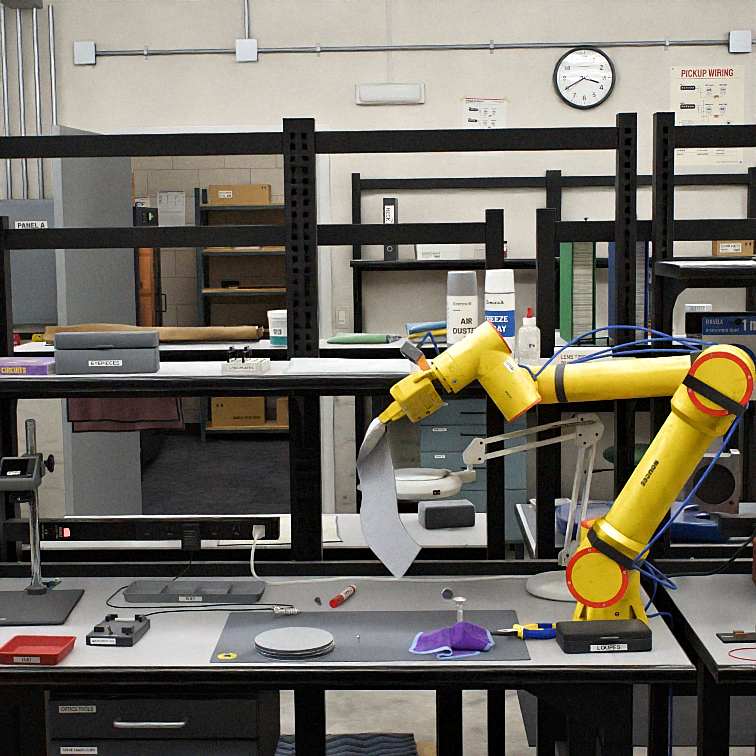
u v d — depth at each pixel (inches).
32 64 265.77
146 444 354.78
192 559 130.98
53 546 138.25
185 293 417.86
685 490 147.75
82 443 239.97
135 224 344.84
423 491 108.05
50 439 273.67
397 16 262.57
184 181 414.19
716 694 121.64
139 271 347.17
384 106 264.49
